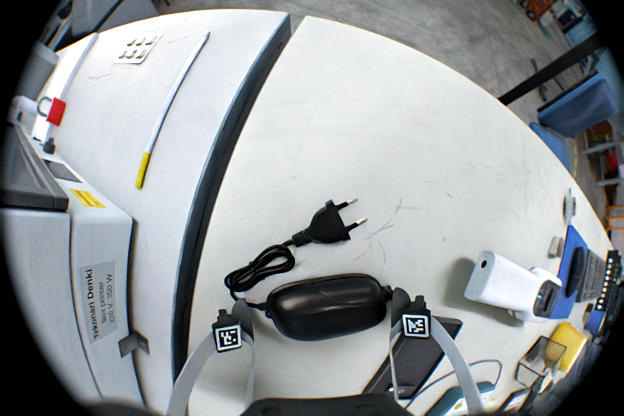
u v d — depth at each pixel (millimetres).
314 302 144
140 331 156
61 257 61
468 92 202
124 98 180
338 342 171
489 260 136
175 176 177
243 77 189
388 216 184
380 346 172
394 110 193
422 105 196
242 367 162
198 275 170
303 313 140
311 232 168
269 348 167
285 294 153
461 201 189
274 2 1035
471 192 190
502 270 126
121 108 179
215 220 176
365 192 184
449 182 190
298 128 186
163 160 177
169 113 182
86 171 168
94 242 101
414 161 189
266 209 179
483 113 201
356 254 179
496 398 163
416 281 180
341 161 186
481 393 138
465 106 200
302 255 177
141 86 183
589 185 1131
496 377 169
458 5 1161
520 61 1154
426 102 196
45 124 149
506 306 126
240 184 180
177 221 173
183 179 177
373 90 194
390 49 201
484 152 196
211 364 160
